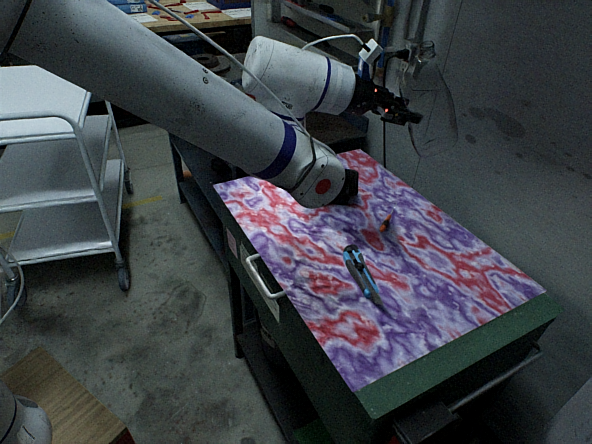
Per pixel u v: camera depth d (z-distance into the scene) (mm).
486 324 869
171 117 499
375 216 1149
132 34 438
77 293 2051
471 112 1174
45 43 395
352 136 1565
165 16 3229
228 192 1216
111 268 2193
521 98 1031
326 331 840
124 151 3167
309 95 732
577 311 1058
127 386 1678
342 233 1086
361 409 732
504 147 1112
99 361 1762
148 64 452
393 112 769
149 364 1758
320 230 1093
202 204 2399
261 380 1533
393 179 1303
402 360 793
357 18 1452
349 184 1250
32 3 372
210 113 516
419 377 768
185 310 1990
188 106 497
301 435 1365
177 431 1545
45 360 870
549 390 1205
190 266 2224
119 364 1754
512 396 1342
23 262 1873
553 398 1201
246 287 1275
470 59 1129
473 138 1193
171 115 497
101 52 420
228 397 1656
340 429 883
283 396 1487
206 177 2058
